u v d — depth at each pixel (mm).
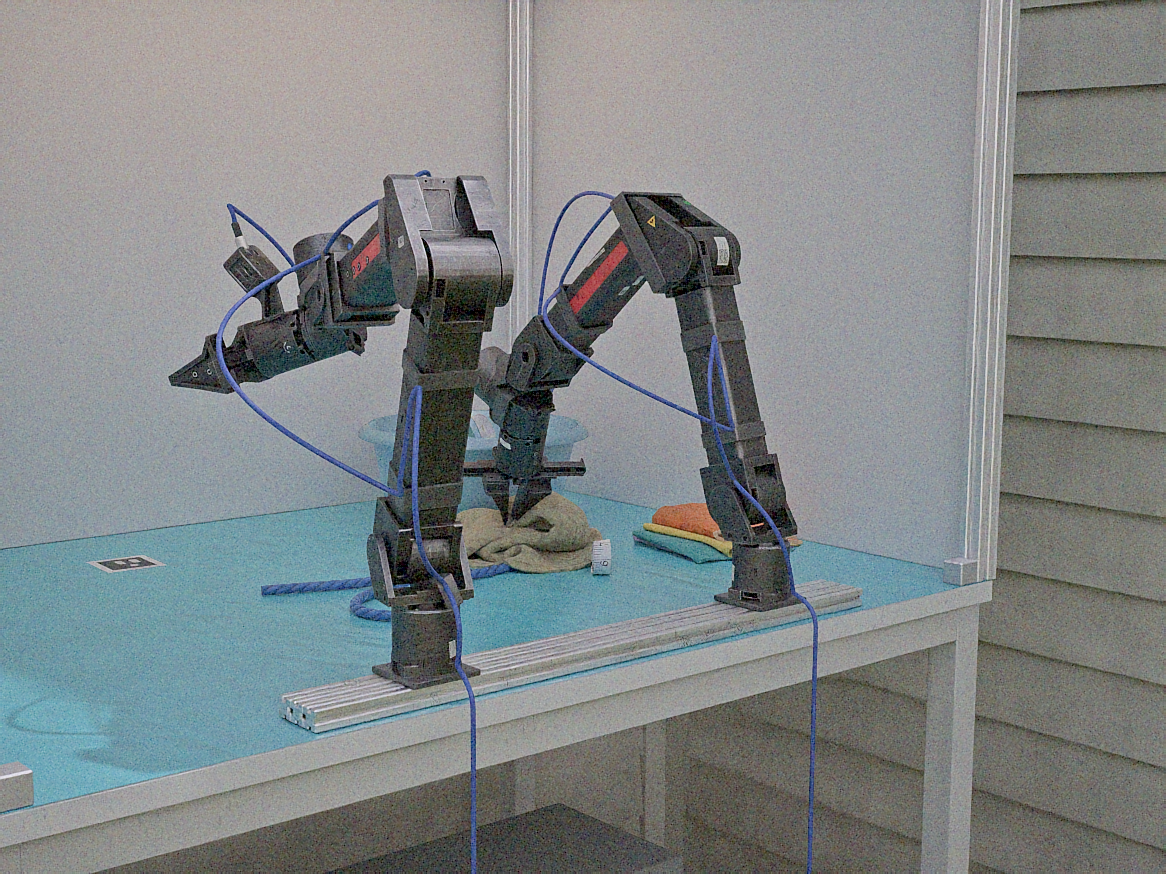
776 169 2149
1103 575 2296
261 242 2270
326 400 2366
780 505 1738
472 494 2166
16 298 2054
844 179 2064
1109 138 2235
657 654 1609
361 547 2103
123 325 2151
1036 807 2413
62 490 2121
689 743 2975
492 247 1343
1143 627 2262
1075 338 2296
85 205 2099
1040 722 2396
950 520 1985
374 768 1400
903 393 2022
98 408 2141
